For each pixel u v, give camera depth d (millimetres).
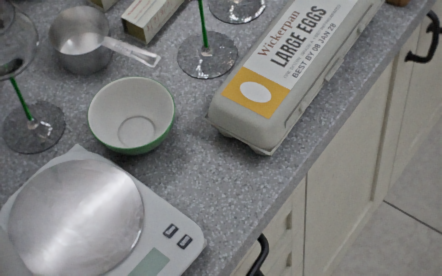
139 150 1032
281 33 1086
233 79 1052
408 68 1474
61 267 974
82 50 1182
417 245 1977
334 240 1689
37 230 1001
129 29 1182
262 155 1073
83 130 1111
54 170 1044
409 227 2003
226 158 1074
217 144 1086
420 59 1405
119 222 1000
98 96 1074
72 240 991
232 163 1069
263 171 1060
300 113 1062
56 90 1149
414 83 1572
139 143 1085
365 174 1635
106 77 1155
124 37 1191
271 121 1017
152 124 1099
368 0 1114
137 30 1171
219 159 1074
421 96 1725
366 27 1172
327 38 1077
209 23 1194
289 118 1036
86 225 1001
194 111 1116
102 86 1147
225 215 1031
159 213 1009
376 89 1391
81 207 1014
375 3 1135
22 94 1149
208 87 1135
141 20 1157
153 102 1098
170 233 991
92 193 1024
